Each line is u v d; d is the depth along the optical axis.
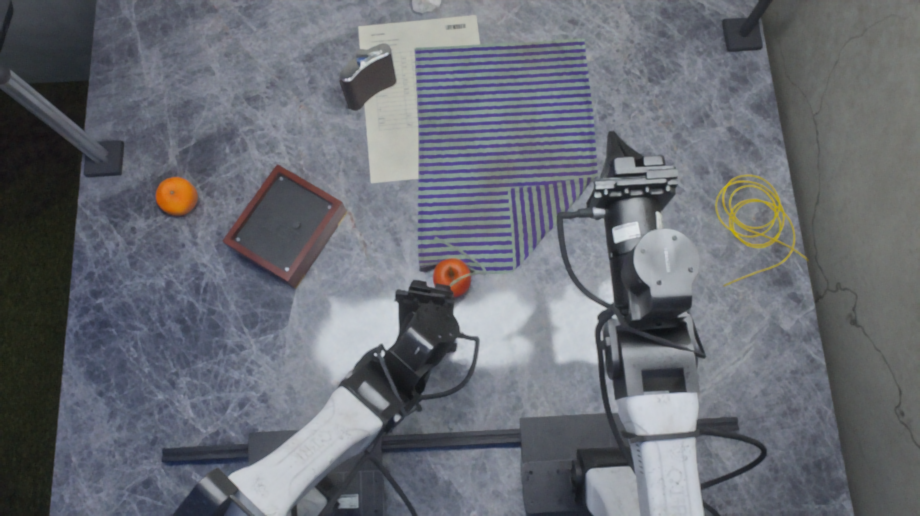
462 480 1.067
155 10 1.280
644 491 0.646
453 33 1.264
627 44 1.257
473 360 0.930
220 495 0.636
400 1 1.282
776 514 1.052
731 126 1.215
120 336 1.126
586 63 1.246
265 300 1.140
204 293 1.144
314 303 1.138
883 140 1.029
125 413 1.095
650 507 0.631
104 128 1.220
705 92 1.232
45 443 1.801
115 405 1.098
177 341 1.124
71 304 1.140
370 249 1.161
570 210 1.177
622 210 0.700
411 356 0.823
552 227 1.160
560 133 1.212
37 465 1.787
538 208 1.174
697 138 1.209
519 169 1.195
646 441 0.641
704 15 1.271
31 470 1.784
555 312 1.132
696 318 1.129
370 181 1.192
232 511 0.669
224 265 1.156
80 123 2.031
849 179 1.121
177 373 1.111
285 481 0.678
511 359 1.113
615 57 1.250
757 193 1.183
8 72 0.925
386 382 0.830
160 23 1.273
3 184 1.984
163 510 1.058
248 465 1.049
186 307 1.138
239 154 1.206
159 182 1.194
